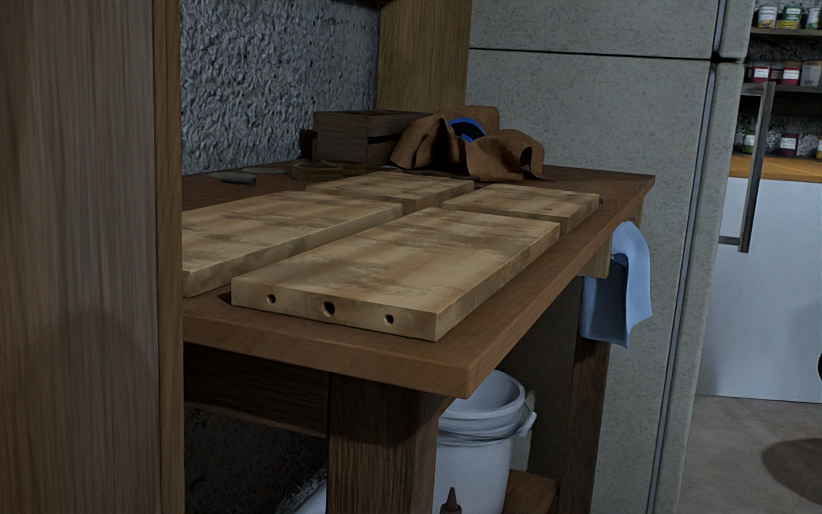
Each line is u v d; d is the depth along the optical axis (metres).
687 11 1.528
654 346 1.679
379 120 1.300
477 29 1.682
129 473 0.369
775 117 3.676
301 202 0.804
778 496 2.090
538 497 1.570
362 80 1.611
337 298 0.472
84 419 0.336
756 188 1.580
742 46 1.507
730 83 1.526
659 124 1.588
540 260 0.690
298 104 1.383
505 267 0.589
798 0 3.551
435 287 0.506
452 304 0.475
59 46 0.296
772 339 2.710
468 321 0.500
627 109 1.604
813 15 3.413
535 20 1.635
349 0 1.505
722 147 1.554
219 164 1.190
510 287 0.591
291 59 1.339
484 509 1.437
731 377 2.747
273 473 1.467
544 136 1.676
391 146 1.362
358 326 0.470
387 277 0.523
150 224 0.359
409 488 0.493
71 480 0.334
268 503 1.468
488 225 0.741
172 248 0.376
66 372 0.323
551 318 1.749
